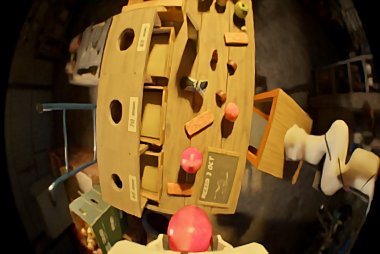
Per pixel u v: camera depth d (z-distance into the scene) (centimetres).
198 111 49.2
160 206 51.0
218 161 49.8
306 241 148.9
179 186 50.3
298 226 141.7
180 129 49.8
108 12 119.1
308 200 136.5
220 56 47.2
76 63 82.3
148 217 106.0
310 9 93.8
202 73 48.0
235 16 45.3
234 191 51.6
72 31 120.1
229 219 138.4
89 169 92.3
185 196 52.4
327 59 113.6
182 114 49.4
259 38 120.0
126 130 35.0
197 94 48.7
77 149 119.2
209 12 45.5
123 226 83.8
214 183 50.6
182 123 49.6
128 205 37.2
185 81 45.2
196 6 45.4
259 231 140.6
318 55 115.3
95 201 69.5
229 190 50.8
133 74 33.6
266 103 126.2
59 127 135.7
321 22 97.7
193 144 50.2
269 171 55.2
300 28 113.7
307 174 132.3
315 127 120.0
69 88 129.4
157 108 47.6
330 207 140.9
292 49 118.6
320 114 108.9
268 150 54.4
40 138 95.3
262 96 70.9
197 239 14.2
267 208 136.9
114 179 46.9
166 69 42.3
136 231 100.3
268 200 135.8
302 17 110.5
